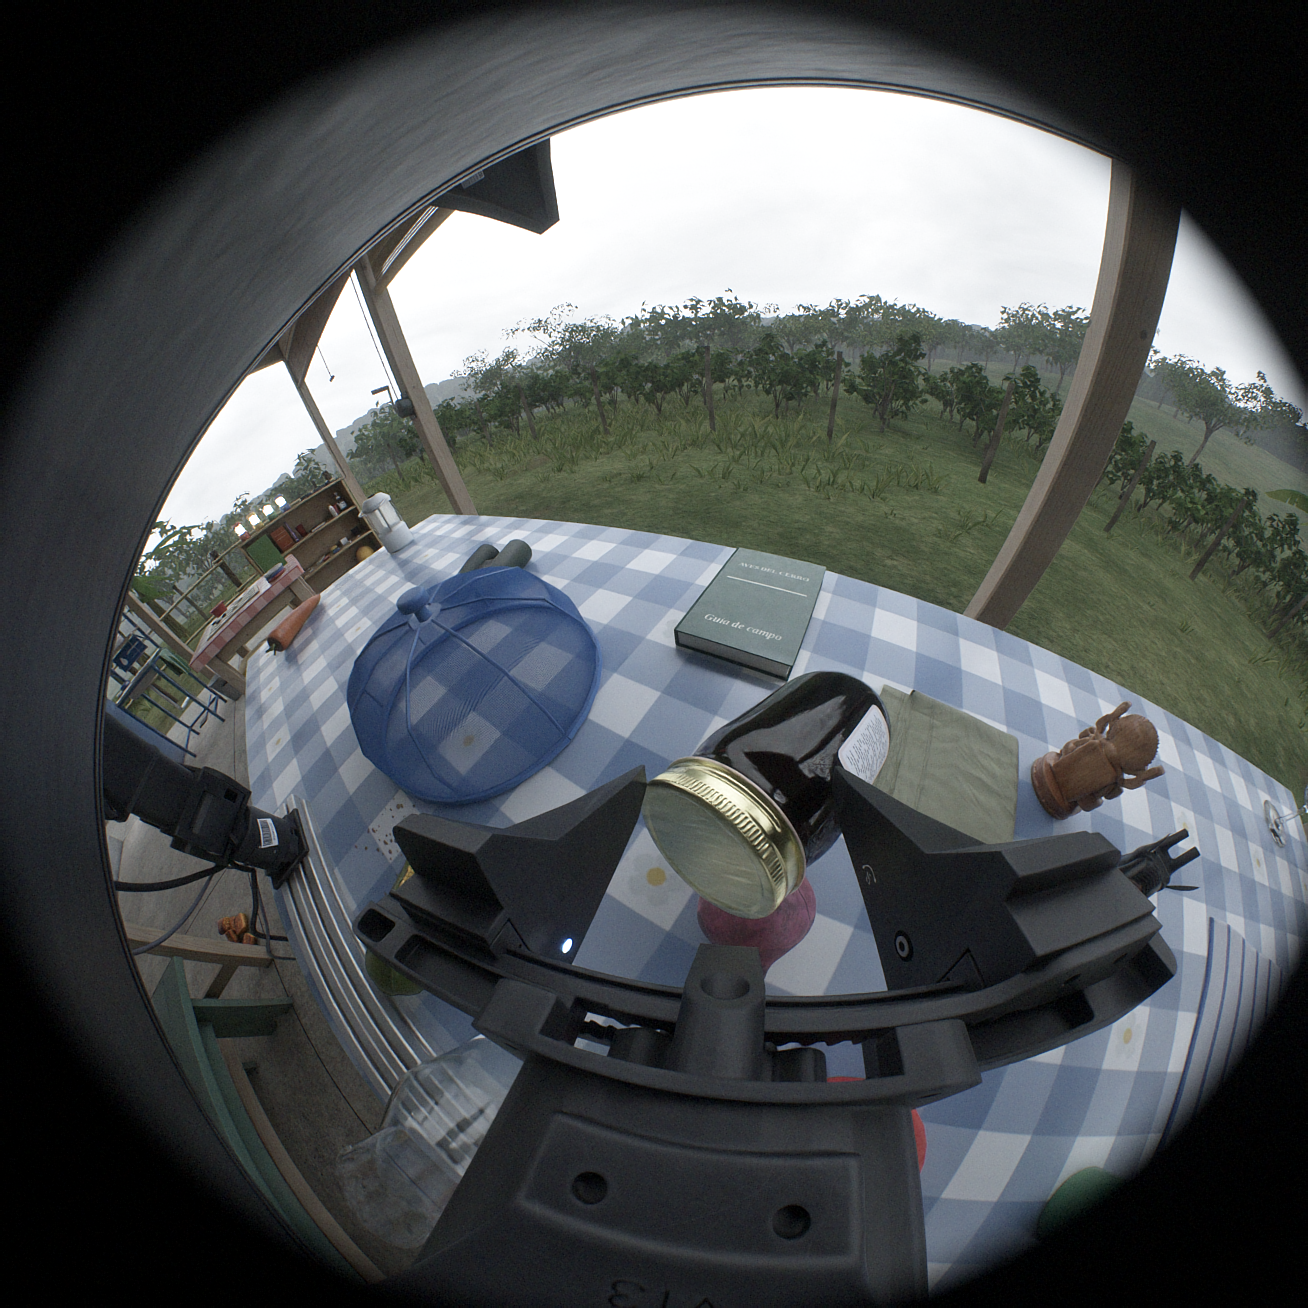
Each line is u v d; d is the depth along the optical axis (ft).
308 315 2.449
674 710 1.031
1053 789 0.563
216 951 1.184
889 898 0.198
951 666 0.979
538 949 0.196
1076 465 0.873
